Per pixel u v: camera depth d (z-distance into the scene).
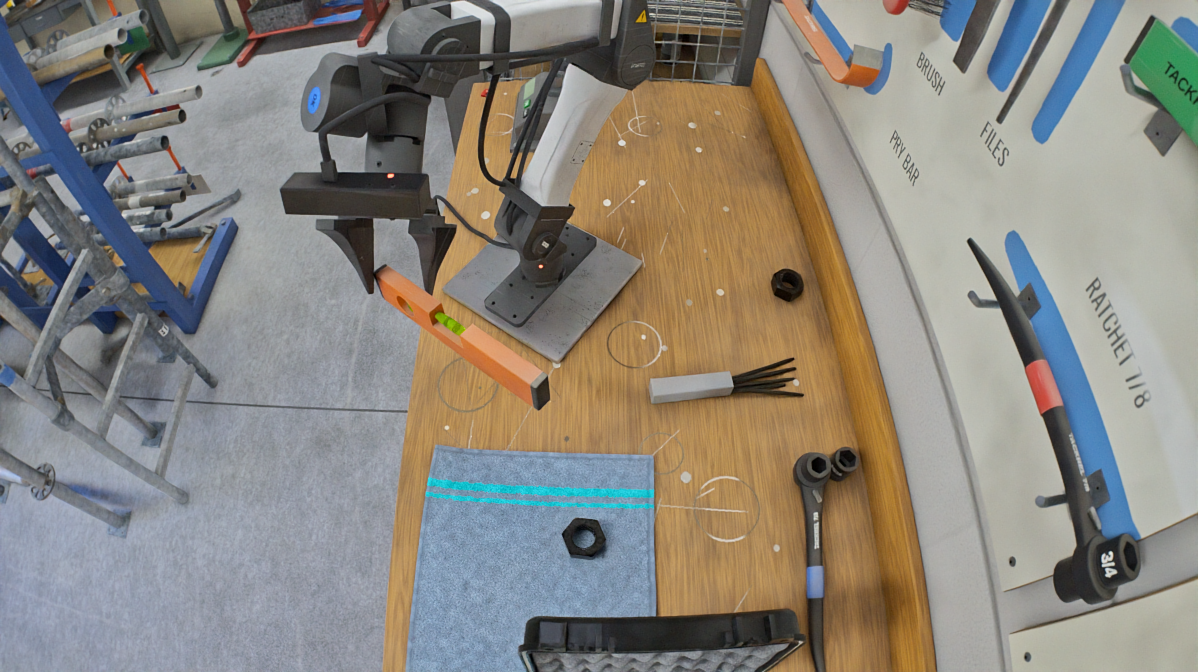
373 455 1.679
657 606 0.627
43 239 1.476
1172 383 0.239
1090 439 0.316
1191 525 0.219
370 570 1.484
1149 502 0.248
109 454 1.205
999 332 0.439
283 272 2.072
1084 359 0.328
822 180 0.893
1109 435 0.296
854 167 0.771
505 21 0.478
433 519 0.678
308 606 1.410
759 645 0.385
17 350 1.846
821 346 0.825
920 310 0.612
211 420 1.718
